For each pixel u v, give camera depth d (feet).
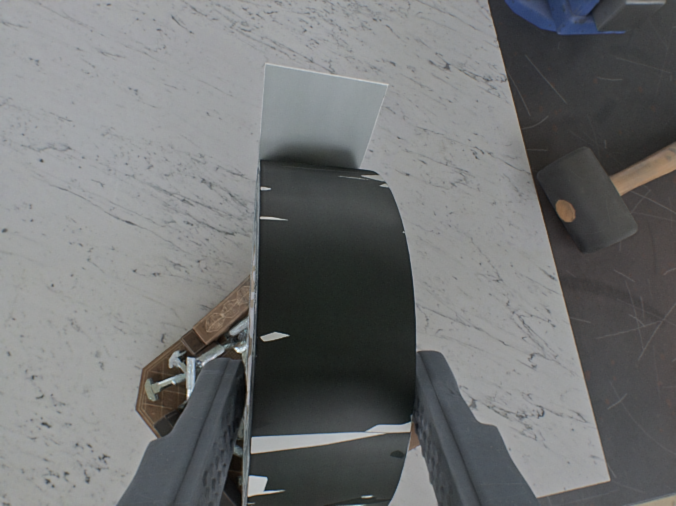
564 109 1.579
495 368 1.317
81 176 1.267
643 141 1.598
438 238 1.388
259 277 0.351
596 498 1.274
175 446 0.301
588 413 1.328
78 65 1.343
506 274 1.394
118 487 1.102
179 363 1.104
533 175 1.496
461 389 1.287
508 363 1.327
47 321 1.165
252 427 0.339
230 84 1.404
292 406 0.343
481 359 1.317
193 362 1.059
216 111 1.375
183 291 1.235
